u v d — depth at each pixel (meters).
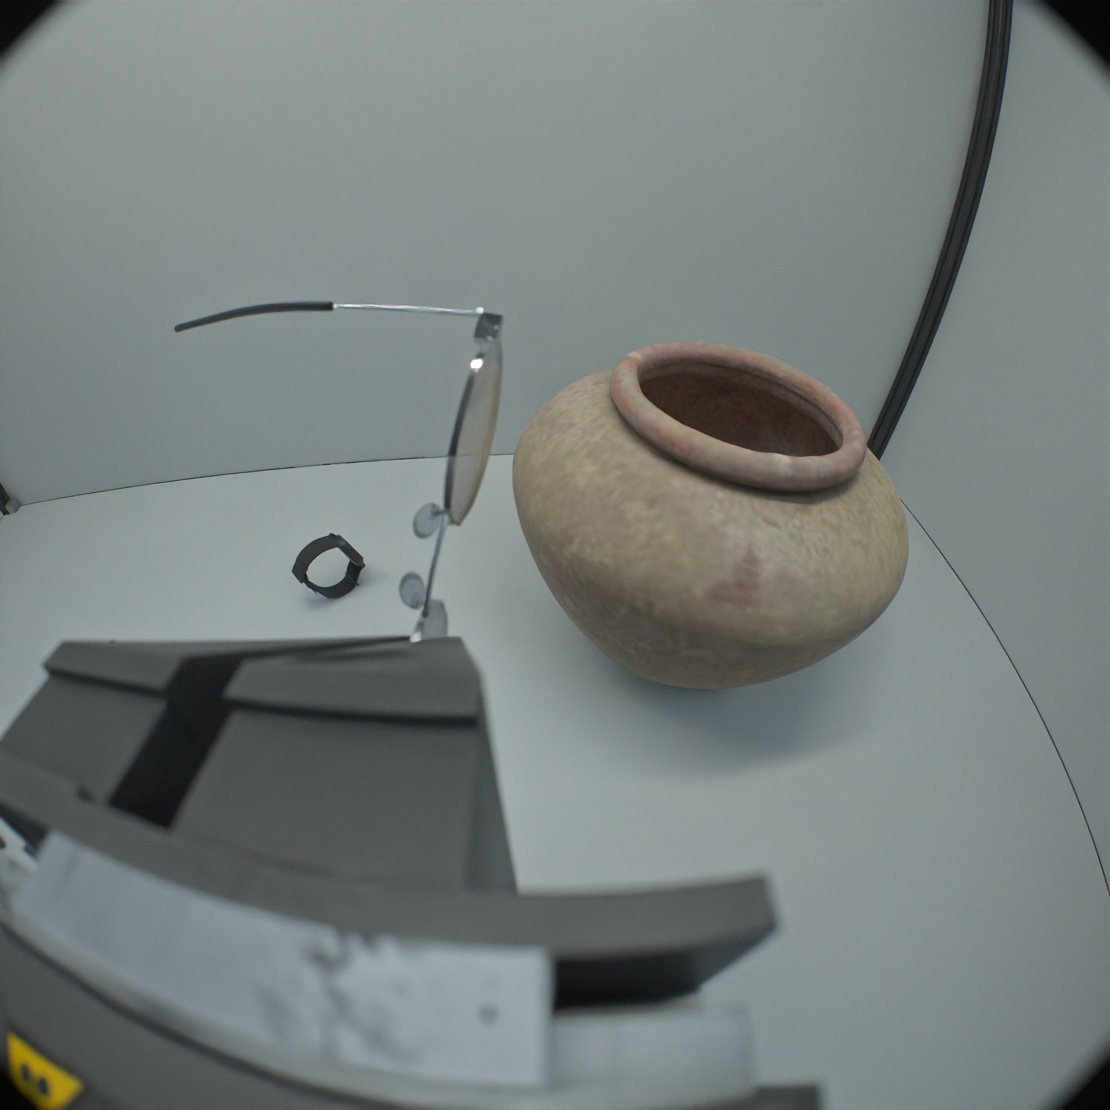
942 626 0.387
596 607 0.232
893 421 0.516
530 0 0.211
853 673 0.352
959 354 0.394
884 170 0.307
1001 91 0.193
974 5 0.134
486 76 0.260
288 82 0.232
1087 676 0.258
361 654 0.054
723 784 0.292
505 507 0.475
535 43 0.241
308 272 0.363
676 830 0.272
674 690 0.343
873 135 0.282
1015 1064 0.108
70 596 0.365
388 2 0.197
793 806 0.279
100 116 0.188
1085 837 0.216
